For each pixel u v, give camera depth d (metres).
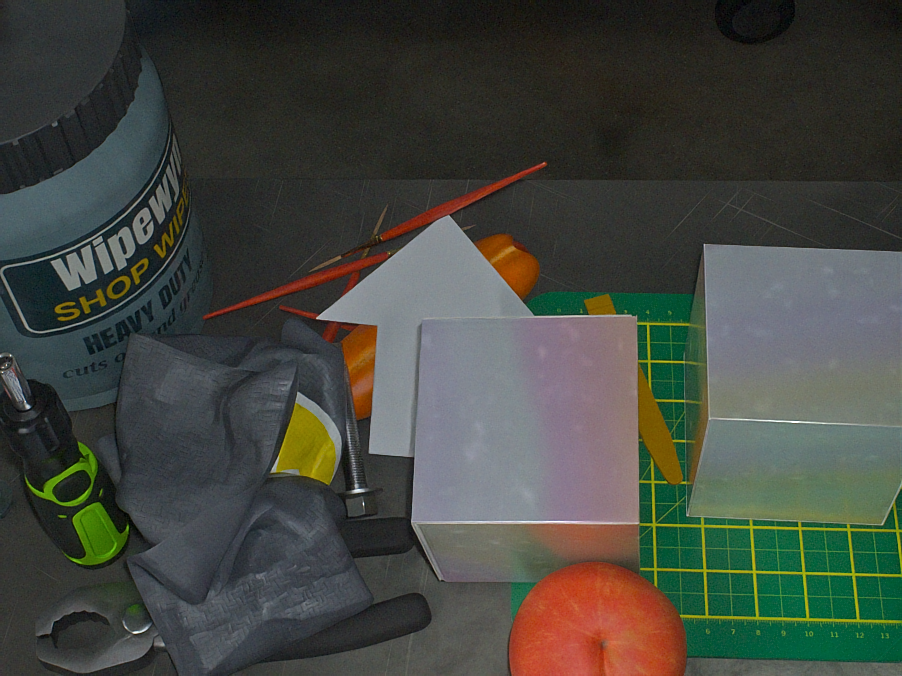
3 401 0.665
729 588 0.755
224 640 0.715
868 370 0.704
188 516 0.705
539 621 0.678
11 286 0.720
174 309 0.805
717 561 0.764
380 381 0.797
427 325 0.709
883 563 0.760
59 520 0.719
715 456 0.722
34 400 0.660
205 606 0.719
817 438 0.701
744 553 0.766
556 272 0.872
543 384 0.689
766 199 0.898
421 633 0.751
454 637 0.749
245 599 0.716
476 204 0.902
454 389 0.694
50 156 0.671
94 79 0.668
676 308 0.851
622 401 0.681
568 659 0.664
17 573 0.775
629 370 0.687
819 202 0.895
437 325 0.708
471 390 0.692
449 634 0.750
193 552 0.681
